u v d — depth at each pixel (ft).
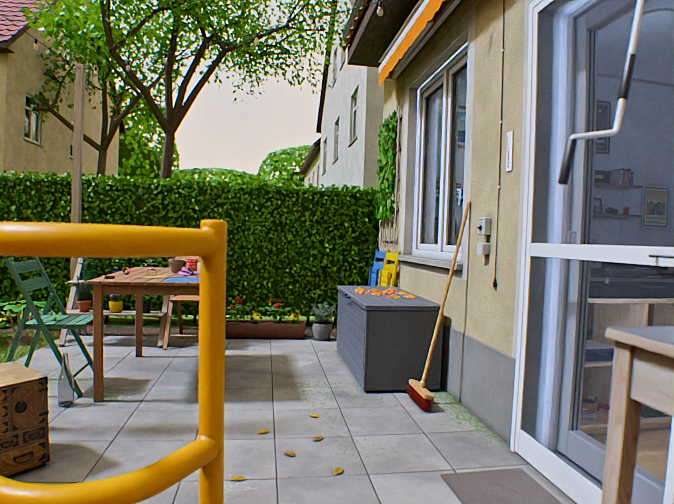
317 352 13.602
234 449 7.190
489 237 8.654
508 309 7.892
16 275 8.716
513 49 7.875
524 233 7.258
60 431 7.469
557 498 5.975
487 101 8.832
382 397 9.870
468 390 9.283
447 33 10.912
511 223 7.872
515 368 7.394
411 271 13.274
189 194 16.491
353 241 17.522
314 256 17.382
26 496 3.432
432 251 12.557
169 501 5.658
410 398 9.622
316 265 17.328
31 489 3.484
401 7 12.851
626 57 3.764
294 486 6.163
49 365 11.136
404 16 13.382
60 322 9.242
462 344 9.649
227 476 6.352
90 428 7.663
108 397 9.181
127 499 3.678
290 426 8.179
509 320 7.847
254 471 6.527
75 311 13.332
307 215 17.192
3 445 5.804
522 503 5.813
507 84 8.076
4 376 6.157
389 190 14.855
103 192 16.025
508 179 8.003
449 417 8.820
